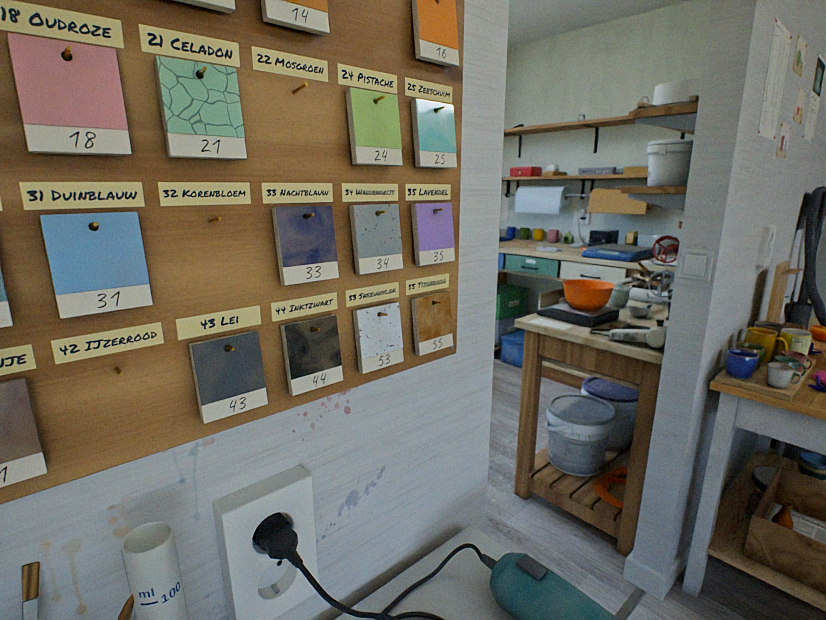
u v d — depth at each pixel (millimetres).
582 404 1989
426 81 432
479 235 546
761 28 1118
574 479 1889
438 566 532
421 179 451
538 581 454
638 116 1351
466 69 482
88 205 276
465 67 481
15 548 295
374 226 411
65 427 290
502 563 483
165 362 324
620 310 1956
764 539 1350
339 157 386
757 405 1274
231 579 380
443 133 443
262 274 360
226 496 387
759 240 1495
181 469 360
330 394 426
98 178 277
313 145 368
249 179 339
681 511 1474
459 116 469
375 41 388
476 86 497
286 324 378
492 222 558
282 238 354
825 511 1521
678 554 1557
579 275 2838
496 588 472
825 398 1208
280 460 419
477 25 481
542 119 3573
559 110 3456
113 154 270
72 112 253
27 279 264
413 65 419
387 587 518
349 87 380
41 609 311
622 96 3101
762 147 1316
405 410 518
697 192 1222
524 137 3719
